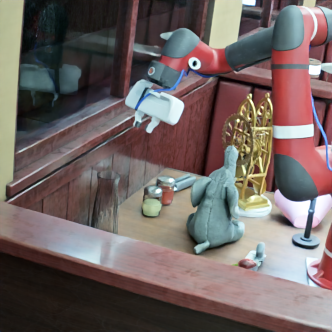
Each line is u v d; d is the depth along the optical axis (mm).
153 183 2653
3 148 1664
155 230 2298
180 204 2518
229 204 2207
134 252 1490
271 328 1362
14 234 1466
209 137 3253
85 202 2160
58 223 1550
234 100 3196
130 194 2505
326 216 2623
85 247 1472
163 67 2138
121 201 2438
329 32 2035
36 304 1522
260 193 2589
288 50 1924
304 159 1949
